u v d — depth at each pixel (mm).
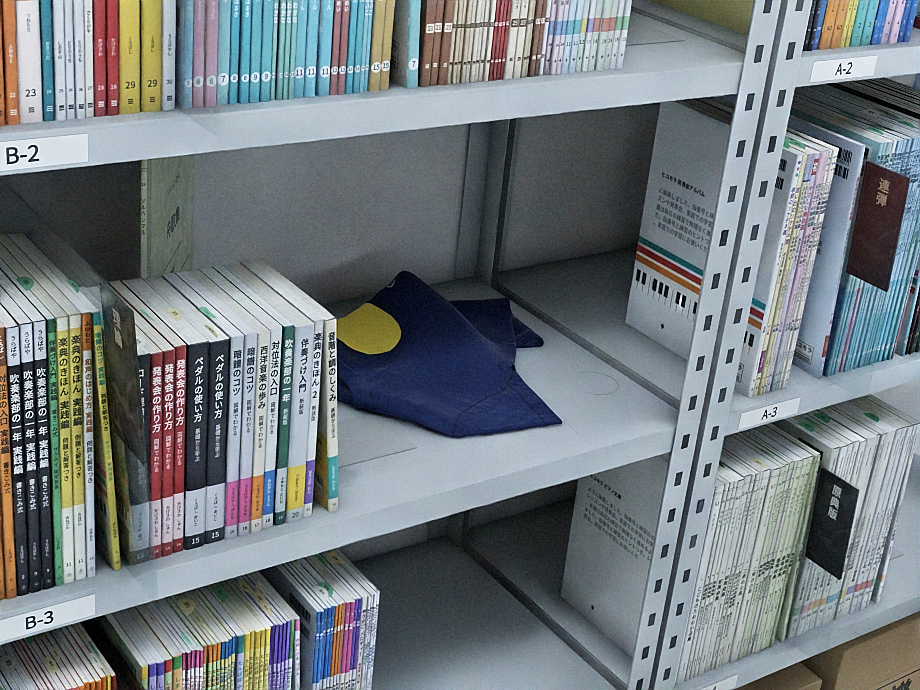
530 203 1985
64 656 1361
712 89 1446
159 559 1313
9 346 1141
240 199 1718
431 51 1254
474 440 1566
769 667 1974
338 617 1481
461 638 1935
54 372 1173
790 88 1507
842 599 2042
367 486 1460
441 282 1943
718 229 1535
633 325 1872
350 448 1522
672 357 1802
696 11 1624
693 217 1744
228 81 1157
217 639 1404
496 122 1873
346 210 1813
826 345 1766
